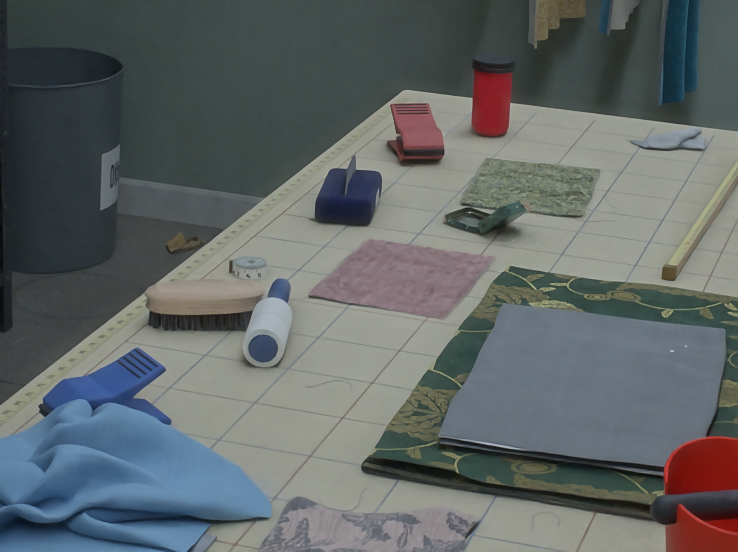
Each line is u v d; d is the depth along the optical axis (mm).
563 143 3151
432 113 3281
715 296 2468
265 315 2251
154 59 5230
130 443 1932
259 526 1863
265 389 2167
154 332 2308
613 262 2623
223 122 5224
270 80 5151
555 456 1989
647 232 2749
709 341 2287
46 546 1783
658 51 4832
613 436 2028
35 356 4406
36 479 1859
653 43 4830
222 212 5285
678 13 4391
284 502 1912
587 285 2490
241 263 2497
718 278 2584
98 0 5227
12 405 2092
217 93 5205
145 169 5331
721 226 2791
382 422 2101
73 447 1854
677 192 2933
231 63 5169
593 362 2213
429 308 2424
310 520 1860
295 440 2047
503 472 1967
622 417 2074
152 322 2325
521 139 3160
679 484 1787
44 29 5298
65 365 2201
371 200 2711
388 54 5036
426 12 4975
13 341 4481
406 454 1985
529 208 2698
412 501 1928
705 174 3028
